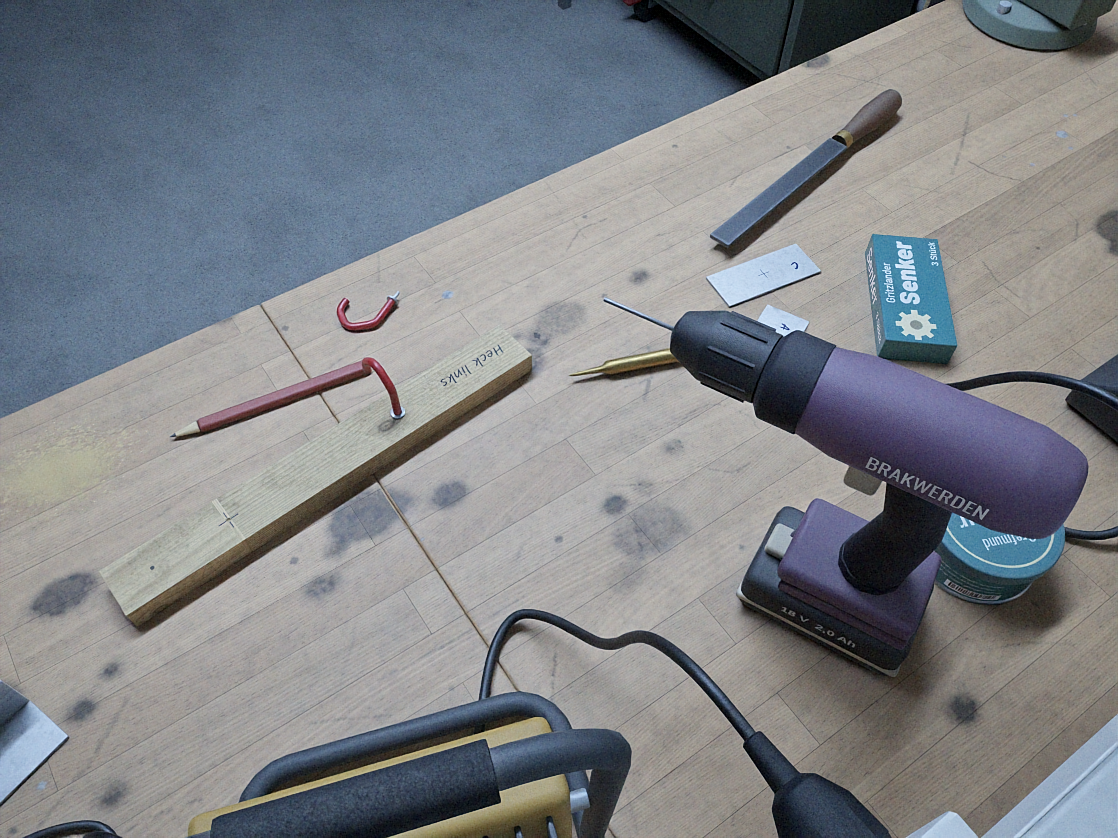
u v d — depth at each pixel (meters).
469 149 2.341
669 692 0.609
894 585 0.569
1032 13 1.037
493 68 2.547
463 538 0.675
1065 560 0.668
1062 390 0.760
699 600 0.648
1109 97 0.996
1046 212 0.887
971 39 1.059
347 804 0.318
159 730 0.592
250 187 2.250
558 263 0.842
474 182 2.267
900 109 0.981
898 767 0.582
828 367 0.472
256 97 2.463
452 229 0.868
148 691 0.607
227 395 0.751
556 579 0.657
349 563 0.663
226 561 0.654
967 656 0.625
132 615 0.622
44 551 0.667
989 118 0.973
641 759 0.584
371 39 2.626
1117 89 1.004
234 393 0.752
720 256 0.849
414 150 2.337
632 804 0.568
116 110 2.426
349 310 0.807
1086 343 0.790
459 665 0.619
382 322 0.799
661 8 2.677
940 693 0.610
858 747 0.589
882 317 0.773
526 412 0.743
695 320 0.504
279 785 0.559
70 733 0.591
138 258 2.105
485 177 2.278
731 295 0.816
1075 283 0.832
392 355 0.777
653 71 2.544
